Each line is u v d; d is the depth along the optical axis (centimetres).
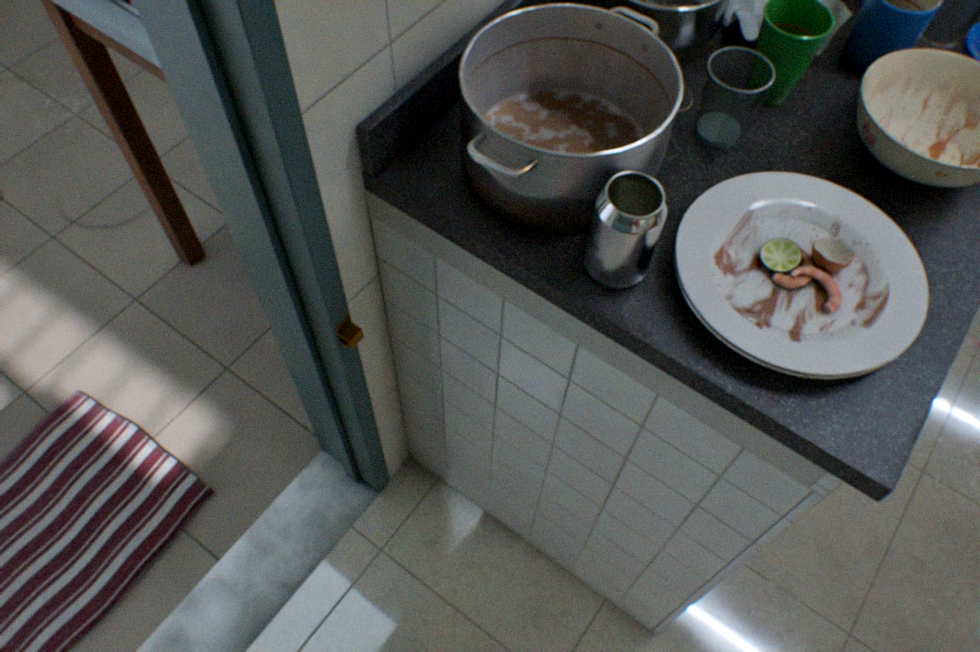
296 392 165.4
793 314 75.3
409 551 148.1
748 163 87.9
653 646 140.3
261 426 161.0
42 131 203.9
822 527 153.1
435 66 84.7
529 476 122.4
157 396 163.9
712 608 144.2
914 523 154.1
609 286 77.1
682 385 76.2
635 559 119.4
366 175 85.6
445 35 85.1
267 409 163.1
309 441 159.5
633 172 71.3
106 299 176.5
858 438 70.0
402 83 83.1
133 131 146.8
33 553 145.1
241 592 142.7
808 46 84.5
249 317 175.1
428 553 148.0
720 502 88.7
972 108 88.6
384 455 145.1
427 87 84.1
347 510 151.5
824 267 76.6
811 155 88.9
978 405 168.7
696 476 87.8
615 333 77.0
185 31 63.7
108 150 201.0
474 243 81.5
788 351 71.7
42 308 174.7
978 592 147.2
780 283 76.5
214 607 141.1
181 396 164.1
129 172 197.2
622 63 86.4
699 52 95.9
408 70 82.7
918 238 82.7
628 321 76.0
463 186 84.8
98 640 138.0
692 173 86.8
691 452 84.6
